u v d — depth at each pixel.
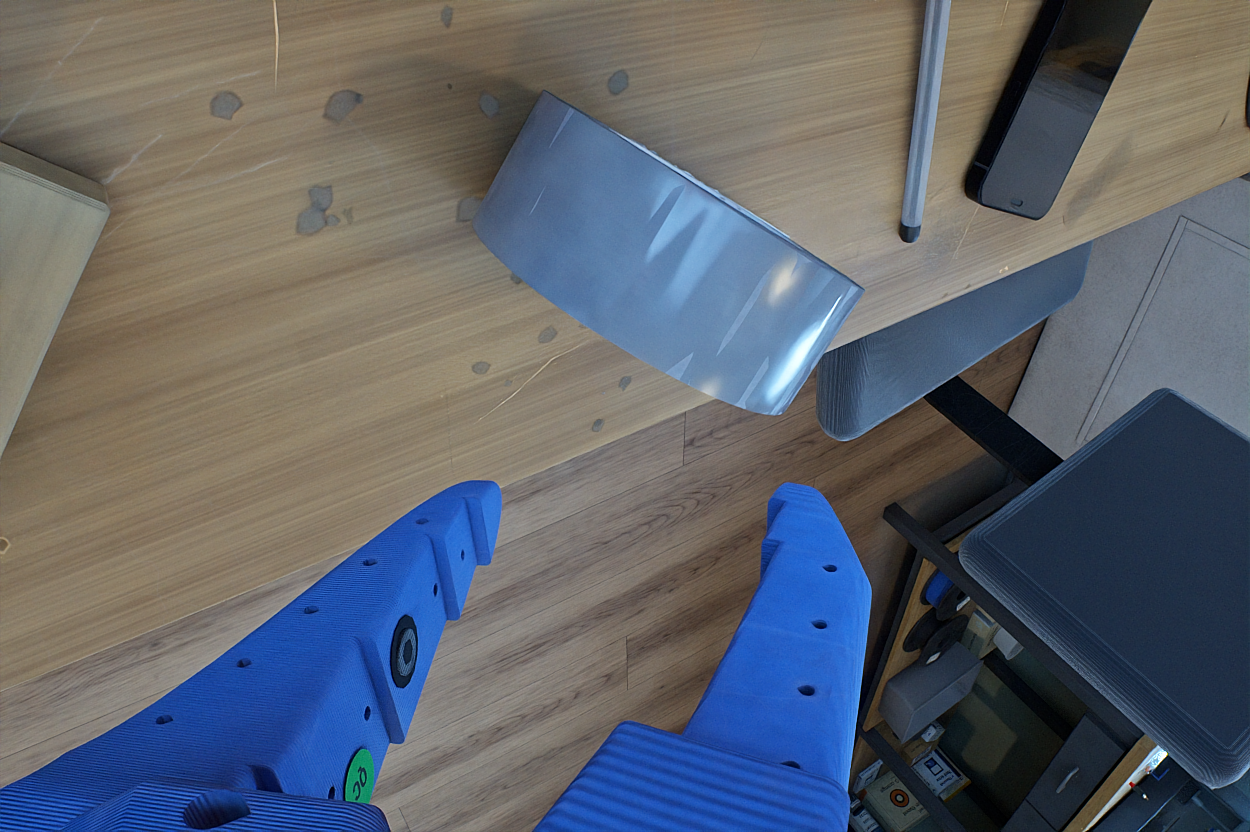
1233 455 0.895
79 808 0.060
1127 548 0.833
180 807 0.053
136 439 0.214
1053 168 0.363
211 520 0.241
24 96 0.159
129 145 0.176
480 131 0.221
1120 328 1.944
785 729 0.073
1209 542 0.821
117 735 0.072
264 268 0.209
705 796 0.054
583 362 0.287
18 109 0.160
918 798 2.505
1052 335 2.115
